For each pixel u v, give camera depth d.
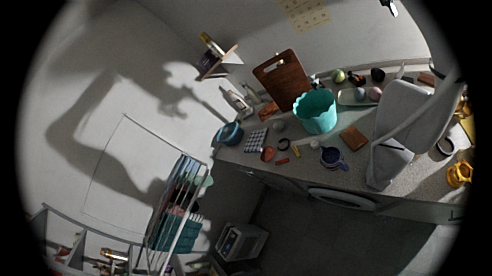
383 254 0.403
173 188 0.642
